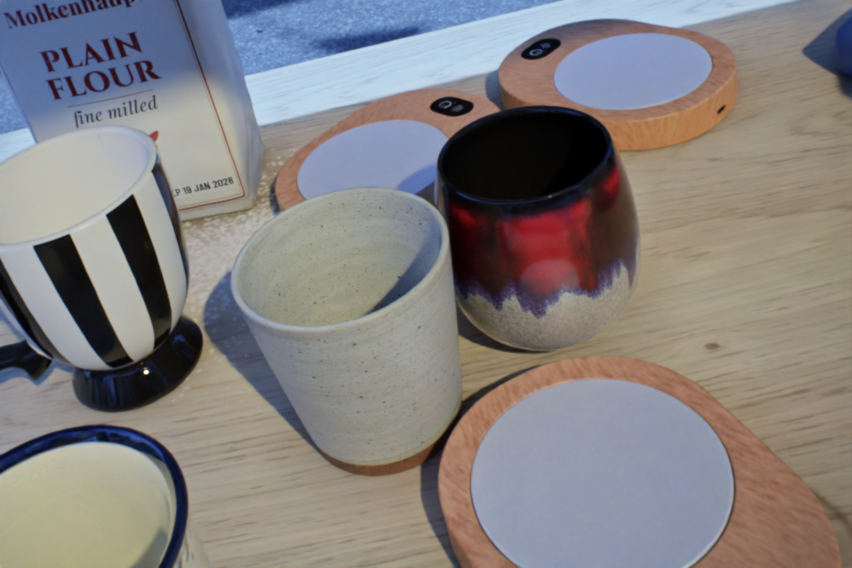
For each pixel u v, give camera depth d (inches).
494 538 13.05
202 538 15.18
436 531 14.30
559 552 12.66
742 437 13.49
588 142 16.55
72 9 20.03
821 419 14.37
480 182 17.65
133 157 18.27
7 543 11.99
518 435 14.41
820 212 18.16
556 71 23.34
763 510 12.49
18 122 53.69
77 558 12.65
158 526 12.23
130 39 20.32
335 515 14.96
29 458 11.94
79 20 20.12
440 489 13.94
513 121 16.98
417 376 14.24
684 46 22.91
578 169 17.32
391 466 15.18
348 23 54.53
